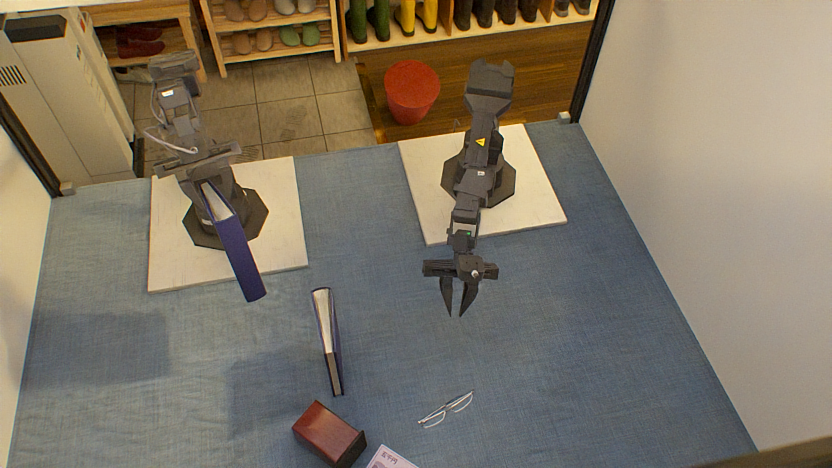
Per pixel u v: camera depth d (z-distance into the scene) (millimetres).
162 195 1683
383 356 1430
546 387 1394
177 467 1274
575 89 1826
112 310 1487
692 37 1306
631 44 1544
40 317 1473
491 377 1405
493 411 1358
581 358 1438
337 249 1608
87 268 1557
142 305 1497
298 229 1624
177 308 1494
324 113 3181
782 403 1221
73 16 2369
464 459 1295
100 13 2948
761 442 1304
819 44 998
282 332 1462
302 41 3376
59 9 2333
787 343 1179
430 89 2973
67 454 1286
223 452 1294
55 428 1317
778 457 363
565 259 1604
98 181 2781
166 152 2993
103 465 1274
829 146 1011
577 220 1682
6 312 1363
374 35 3458
